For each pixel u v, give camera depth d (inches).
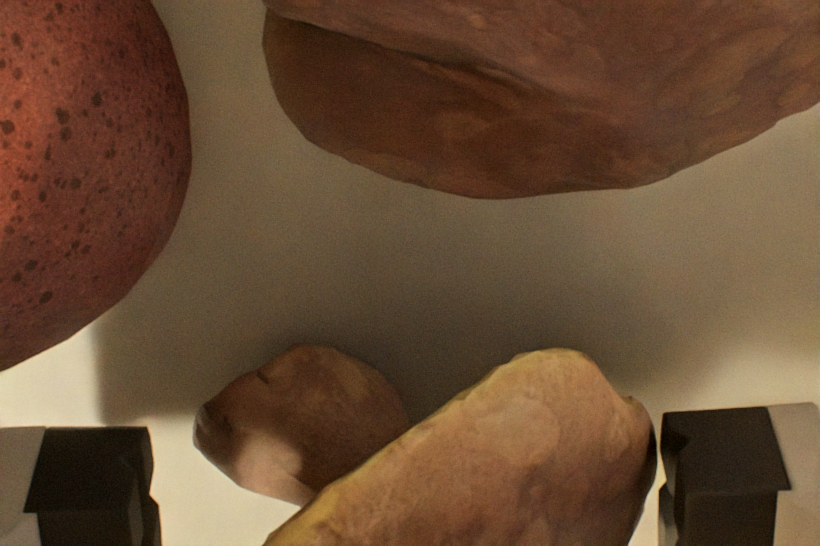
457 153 6.70
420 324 7.93
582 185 7.06
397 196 7.73
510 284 7.91
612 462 6.78
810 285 8.02
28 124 5.62
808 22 5.98
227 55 7.47
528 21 5.86
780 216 7.90
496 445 6.38
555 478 6.51
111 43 5.90
